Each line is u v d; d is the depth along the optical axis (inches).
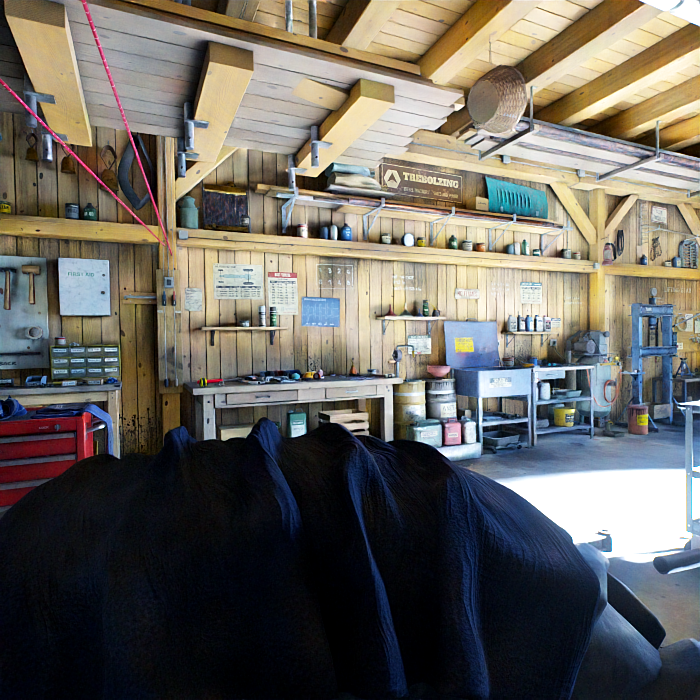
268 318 183.81
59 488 14.44
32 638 10.24
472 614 11.87
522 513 15.84
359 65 92.23
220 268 176.06
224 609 11.29
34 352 151.29
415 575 12.57
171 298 163.32
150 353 166.78
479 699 10.82
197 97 98.00
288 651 10.17
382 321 204.26
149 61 88.54
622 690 14.99
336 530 12.29
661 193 266.67
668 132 223.64
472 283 223.53
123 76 93.32
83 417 89.32
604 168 212.72
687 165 211.45
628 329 268.67
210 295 174.85
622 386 267.05
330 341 194.54
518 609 13.22
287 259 186.67
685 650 16.77
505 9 129.28
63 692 10.36
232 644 11.17
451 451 185.25
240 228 174.30
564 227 230.51
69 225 151.54
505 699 12.60
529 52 164.30
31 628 10.26
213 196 172.32
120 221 162.40
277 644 10.38
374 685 10.09
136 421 165.23
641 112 200.12
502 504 15.85
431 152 203.98
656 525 118.95
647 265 266.55
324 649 10.37
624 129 207.17
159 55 86.76
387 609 11.05
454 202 218.51
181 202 170.31
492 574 13.15
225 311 177.10
